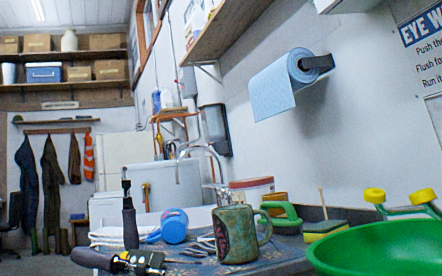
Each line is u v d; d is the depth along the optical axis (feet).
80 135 17.999
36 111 18.310
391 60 2.308
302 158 3.453
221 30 4.798
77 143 17.462
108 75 18.482
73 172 16.563
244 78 5.005
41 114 18.269
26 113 18.192
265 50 4.356
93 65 19.852
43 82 17.919
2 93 18.493
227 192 4.409
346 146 2.773
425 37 2.012
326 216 2.412
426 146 1.969
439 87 1.898
